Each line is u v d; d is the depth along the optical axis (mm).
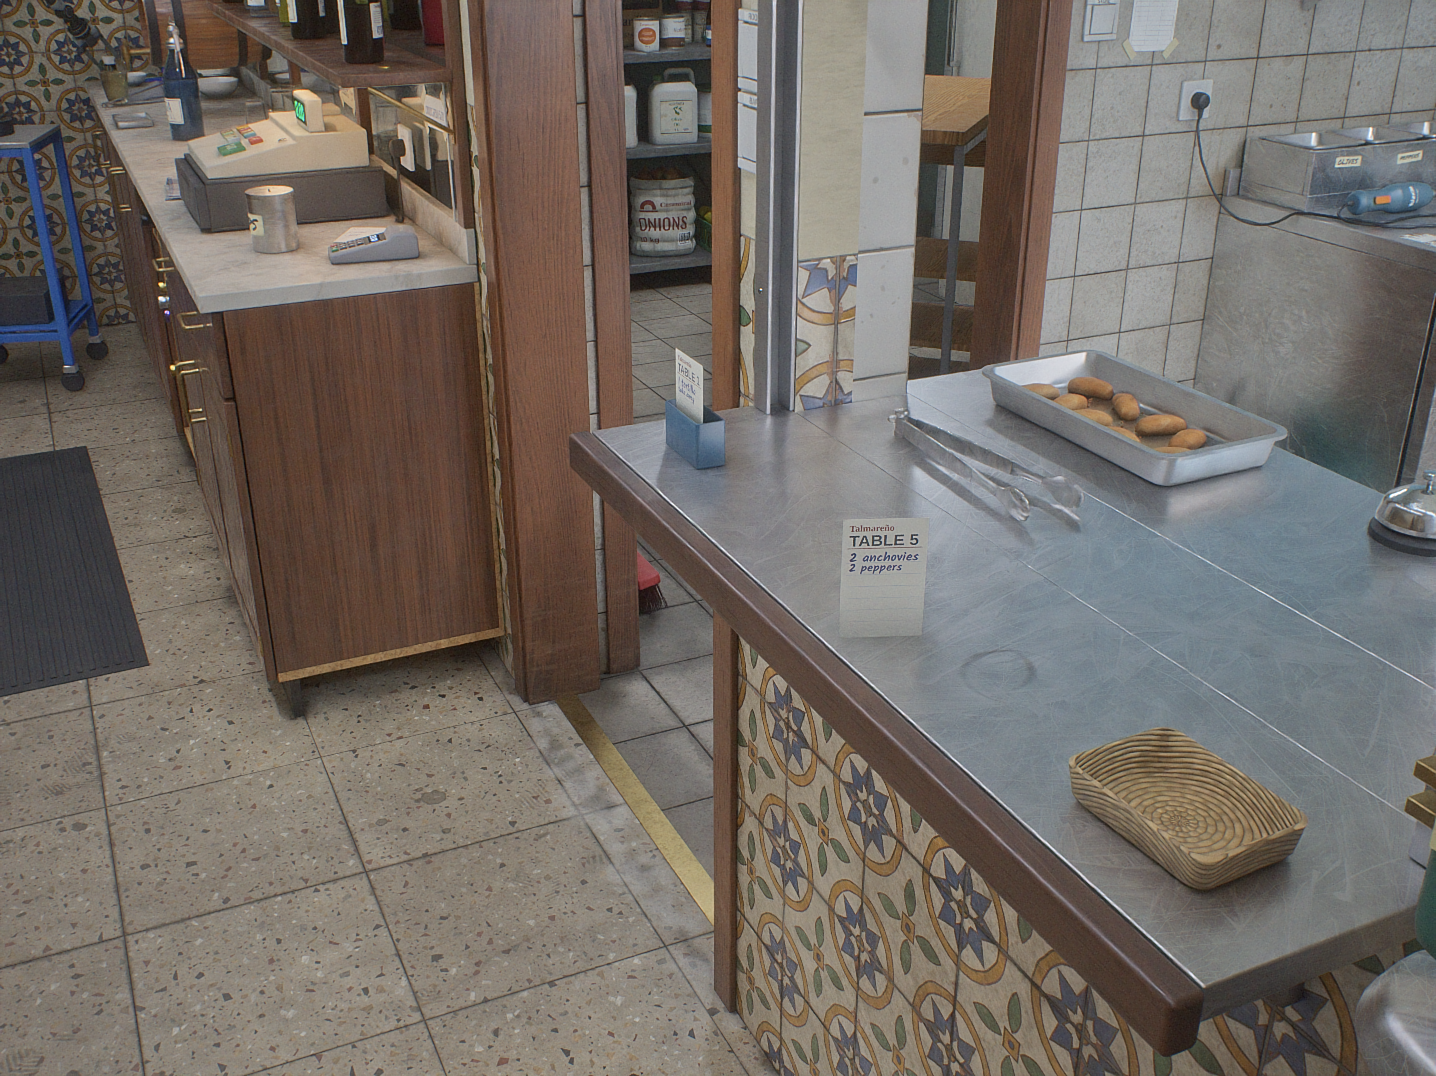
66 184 4912
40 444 4430
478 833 2645
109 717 3007
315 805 2724
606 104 2659
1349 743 1038
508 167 2579
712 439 1502
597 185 2712
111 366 5120
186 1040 2179
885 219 1623
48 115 5212
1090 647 1166
